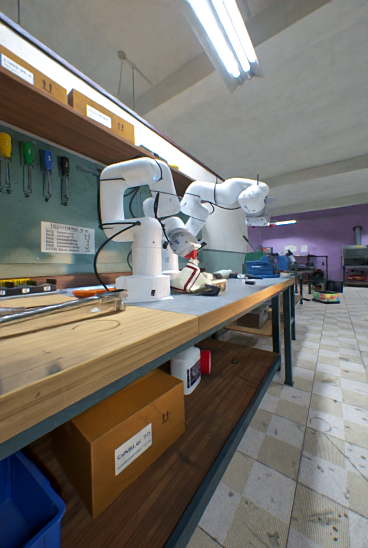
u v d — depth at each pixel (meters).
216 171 4.126
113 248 1.040
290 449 0.881
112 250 1.036
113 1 1.436
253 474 0.780
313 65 1.931
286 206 6.735
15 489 0.537
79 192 0.906
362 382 1.357
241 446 0.900
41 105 0.646
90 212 0.945
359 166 3.614
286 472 0.785
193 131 2.864
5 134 0.682
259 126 2.783
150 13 1.509
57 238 0.829
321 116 2.612
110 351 0.224
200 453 0.678
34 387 0.166
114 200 0.591
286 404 1.160
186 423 0.806
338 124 2.771
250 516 0.651
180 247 0.662
